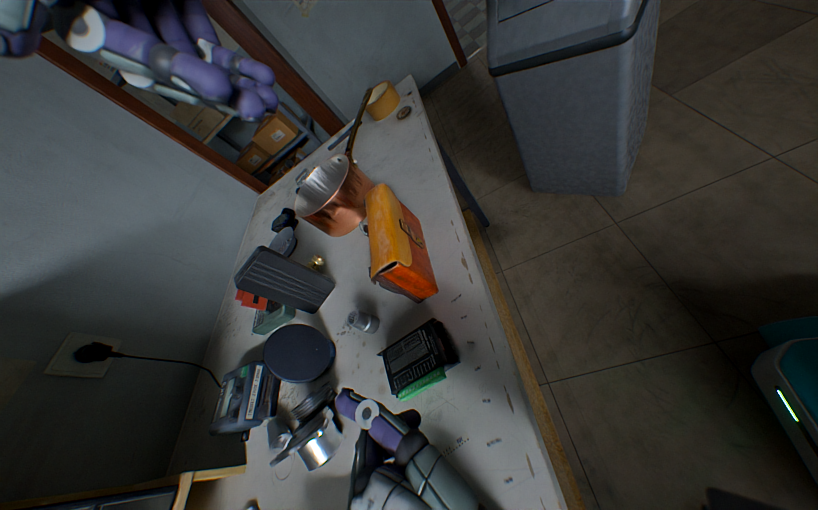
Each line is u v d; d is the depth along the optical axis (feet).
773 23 3.330
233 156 8.101
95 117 2.390
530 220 3.918
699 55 3.662
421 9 6.040
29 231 1.783
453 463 0.909
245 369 1.560
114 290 2.009
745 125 2.997
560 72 2.346
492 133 5.233
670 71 3.787
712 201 2.847
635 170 3.427
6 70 2.028
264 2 5.589
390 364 1.111
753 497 1.929
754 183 2.726
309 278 1.566
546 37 2.174
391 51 6.583
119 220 2.217
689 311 2.560
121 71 0.376
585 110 2.549
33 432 1.484
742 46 3.406
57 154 2.067
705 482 2.069
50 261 1.804
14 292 1.629
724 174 2.897
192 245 2.618
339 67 6.690
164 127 2.857
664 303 2.681
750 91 3.124
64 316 1.753
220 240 2.883
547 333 3.127
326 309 1.655
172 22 0.426
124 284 2.071
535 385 2.438
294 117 6.272
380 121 2.477
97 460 1.621
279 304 1.765
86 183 2.139
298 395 1.450
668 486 2.156
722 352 2.328
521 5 2.211
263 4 5.611
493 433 0.886
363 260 1.677
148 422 1.866
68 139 2.163
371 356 1.303
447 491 0.437
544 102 2.666
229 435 1.611
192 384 2.159
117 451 1.699
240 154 7.401
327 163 2.007
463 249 1.295
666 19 4.230
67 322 1.753
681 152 3.230
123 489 1.353
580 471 2.467
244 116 0.407
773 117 2.890
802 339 1.707
